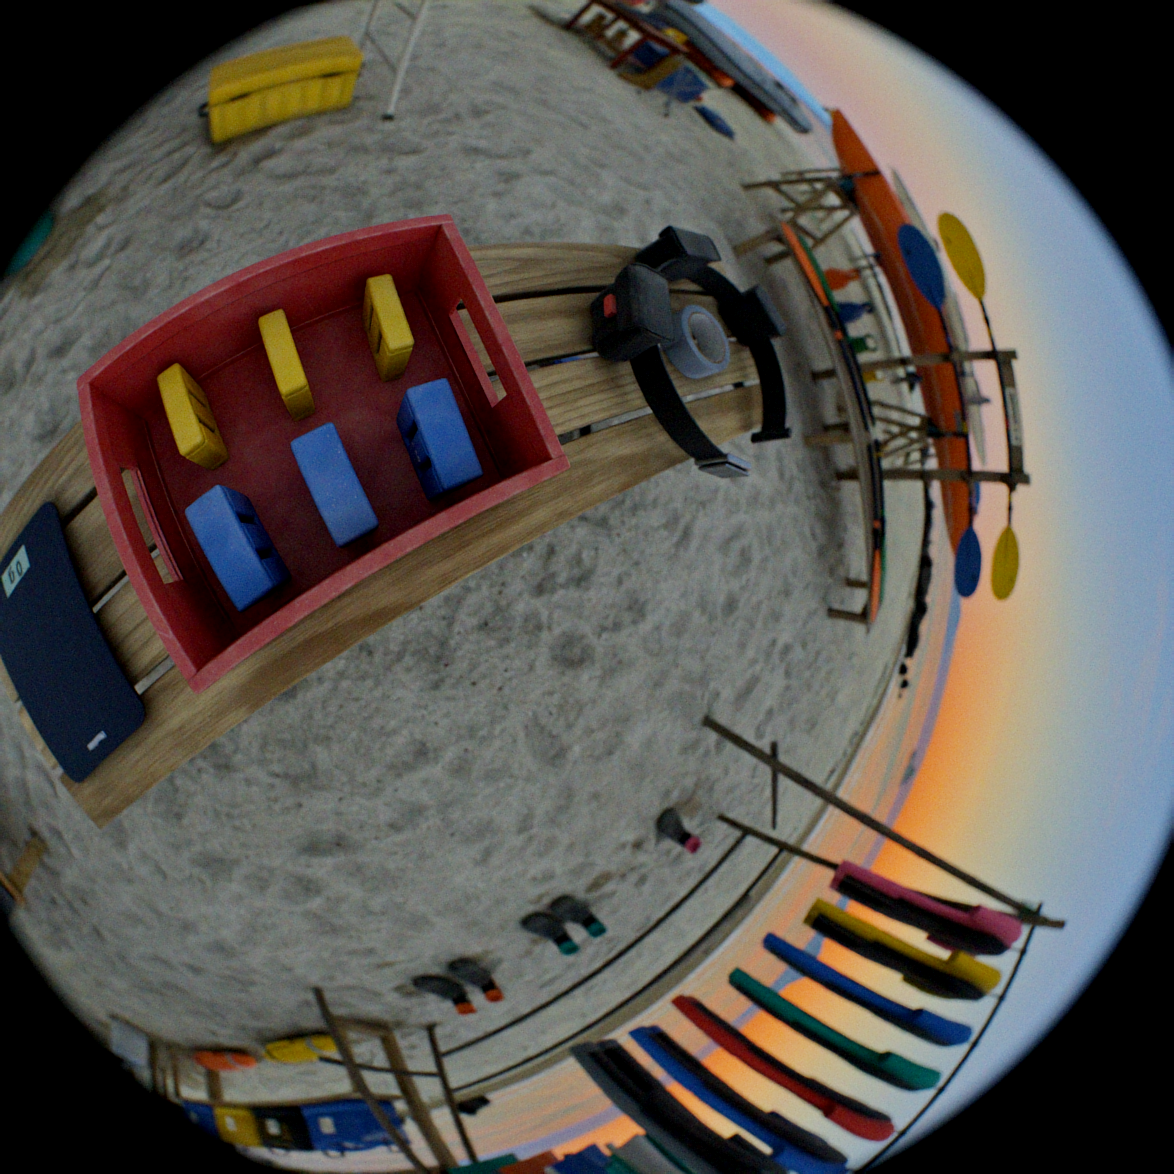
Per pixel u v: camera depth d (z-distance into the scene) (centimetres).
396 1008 76.5
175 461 17.3
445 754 81.9
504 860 95.0
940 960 27.3
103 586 15.0
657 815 130.5
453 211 59.4
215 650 17.7
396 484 28.5
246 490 21.6
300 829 62.7
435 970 85.1
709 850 166.4
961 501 146.9
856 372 138.6
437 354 28.1
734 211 119.4
